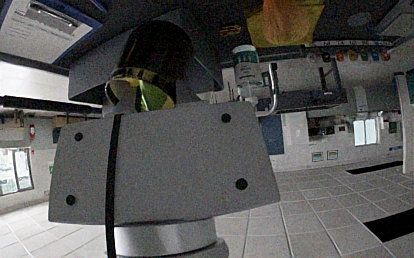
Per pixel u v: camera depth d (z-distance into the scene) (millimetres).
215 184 84
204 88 351
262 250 1824
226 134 98
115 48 275
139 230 67
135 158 88
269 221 2534
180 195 80
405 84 2570
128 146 91
